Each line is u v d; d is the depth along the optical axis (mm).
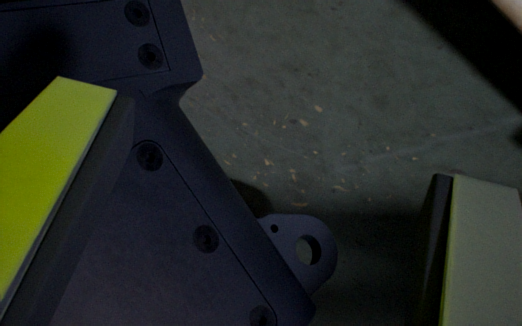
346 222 250
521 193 211
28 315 80
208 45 227
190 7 221
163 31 213
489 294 87
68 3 203
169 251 199
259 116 237
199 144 213
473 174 214
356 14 198
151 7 213
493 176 211
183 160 207
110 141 95
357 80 211
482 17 183
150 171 202
